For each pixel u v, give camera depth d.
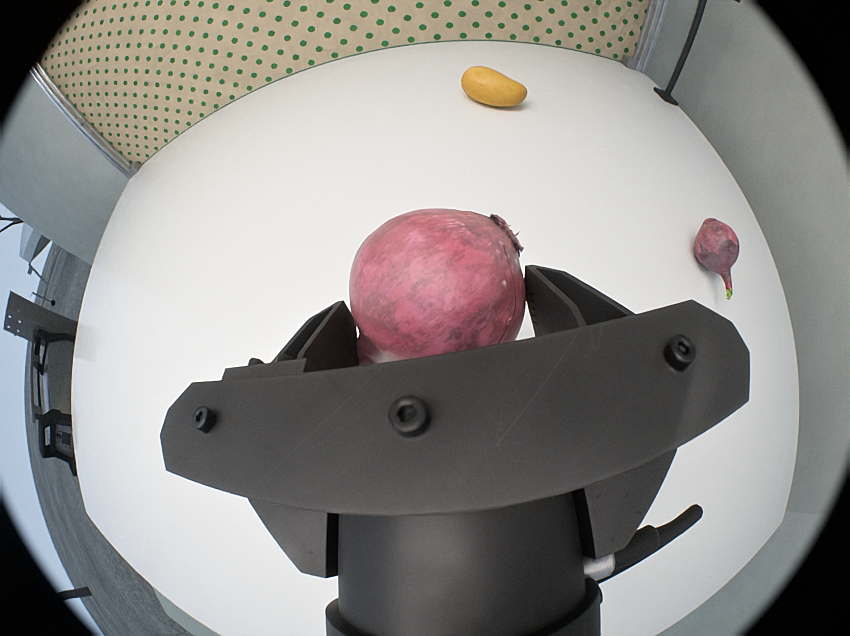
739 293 0.216
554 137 0.323
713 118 0.339
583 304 0.083
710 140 0.397
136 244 0.399
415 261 0.078
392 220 0.093
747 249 0.230
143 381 0.286
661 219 0.266
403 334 0.082
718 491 0.146
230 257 0.323
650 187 0.283
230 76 0.446
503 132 0.333
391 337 0.085
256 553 0.200
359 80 0.434
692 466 0.172
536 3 0.327
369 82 0.425
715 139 0.374
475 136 0.335
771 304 0.194
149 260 0.366
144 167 0.559
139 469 0.241
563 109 0.346
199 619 0.139
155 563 0.178
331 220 0.314
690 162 0.293
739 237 0.239
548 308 0.080
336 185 0.333
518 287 0.088
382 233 0.088
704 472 0.164
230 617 0.154
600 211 0.278
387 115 0.373
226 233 0.339
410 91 0.393
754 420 0.158
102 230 0.814
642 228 0.265
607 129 0.325
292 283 0.295
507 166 0.311
